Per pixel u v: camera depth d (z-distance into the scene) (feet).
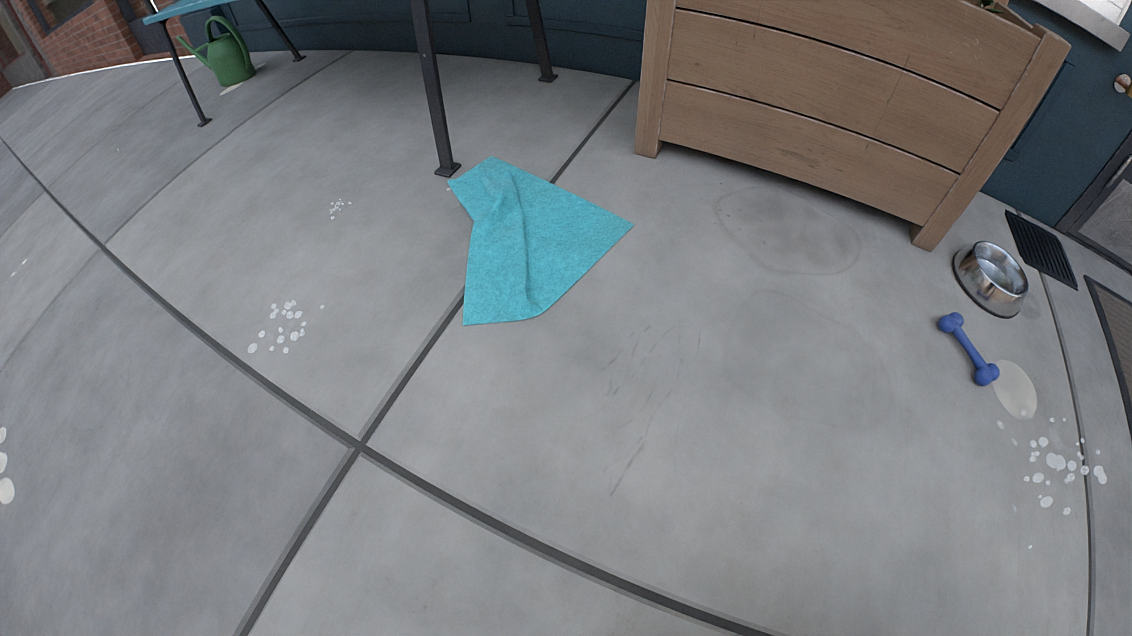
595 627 1.405
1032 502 1.456
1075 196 2.339
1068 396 1.750
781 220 2.616
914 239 2.446
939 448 1.695
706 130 2.644
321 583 1.483
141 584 1.381
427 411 1.937
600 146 3.115
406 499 1.701
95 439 1.802
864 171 2.310
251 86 4.530
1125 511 1.278
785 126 2.362
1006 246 2.489
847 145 2.247
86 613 1.235
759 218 2.627
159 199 3.182
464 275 2.408
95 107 5.760
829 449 1.752
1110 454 1.490
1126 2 1.163
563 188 2.828
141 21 6.292
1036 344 1.980
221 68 4.432
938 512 1.522
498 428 1.884
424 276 2.416
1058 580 1.204
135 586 1.370
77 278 2.647
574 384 2.000
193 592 1.401
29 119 7.418
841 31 1.778
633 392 1.966
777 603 1.404
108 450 1.769
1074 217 2.442
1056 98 1.966
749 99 2.362
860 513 1.572
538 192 2.798
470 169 2.998
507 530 1.644
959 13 1.378
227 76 4.542
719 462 1.756
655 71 2.460
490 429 1.882
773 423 1.843
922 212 2.285
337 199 2.893
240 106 4.177
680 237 2.534
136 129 4.403
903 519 1.530
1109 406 1.661
